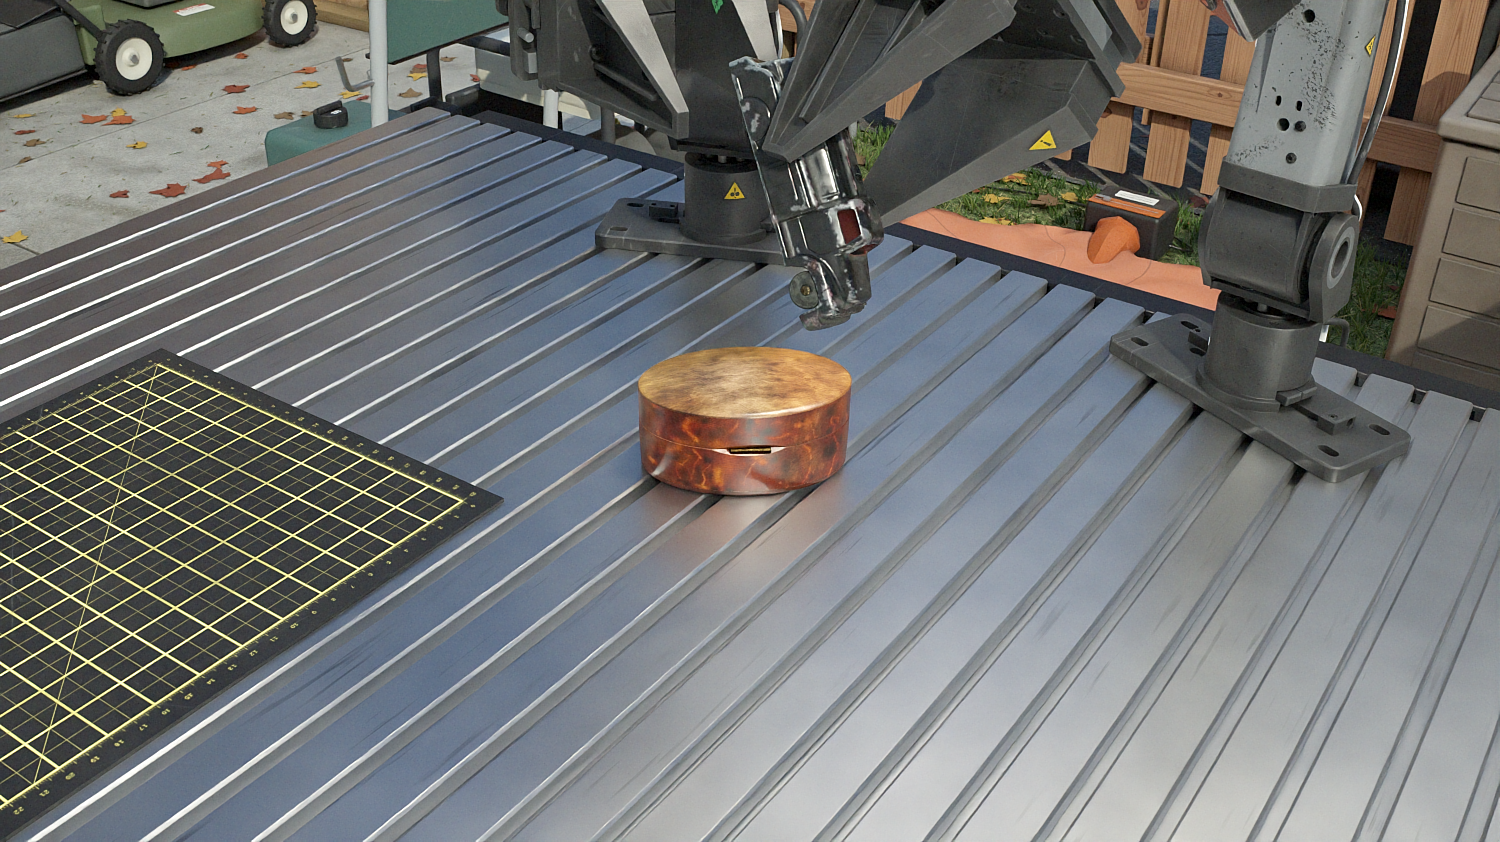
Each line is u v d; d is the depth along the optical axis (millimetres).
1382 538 800
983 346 1008
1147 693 707
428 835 606
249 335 978
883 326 1005
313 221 1141
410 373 938
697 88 1022
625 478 839
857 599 761
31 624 713
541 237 1121
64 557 760
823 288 534
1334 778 643
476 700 678
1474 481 851
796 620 732
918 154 559
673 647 713
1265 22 485
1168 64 3292
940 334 996
